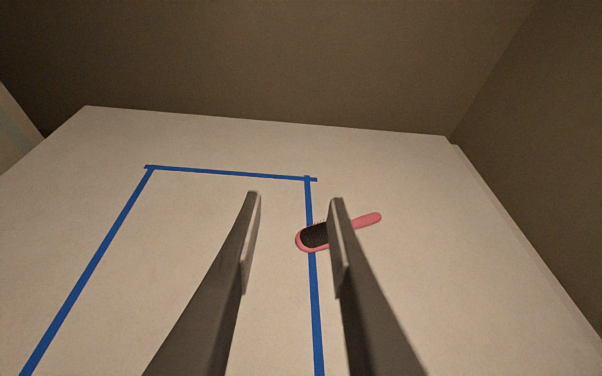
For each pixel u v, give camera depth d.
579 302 1.111
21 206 0.556
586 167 1.120
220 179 0.678
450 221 0.662
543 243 1.280
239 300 0.067
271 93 1.795
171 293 0.464
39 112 1.893
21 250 0.489
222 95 1.804
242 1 1.407
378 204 0.677
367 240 0.592
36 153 0.671
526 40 1.453
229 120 0.880
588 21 1.152
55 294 0.442
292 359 0.413
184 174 0.676
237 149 0.774
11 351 0.381
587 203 1.107
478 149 1.757
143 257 0.505
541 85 1.348
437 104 1.863
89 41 1.548
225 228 0.573
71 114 1.906
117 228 0.543
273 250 0.547
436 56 1.621
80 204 0.576
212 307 0.051
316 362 0.413
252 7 1.427
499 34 1.532
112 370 0.379
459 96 1.818
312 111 1.899
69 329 0.409
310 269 0.526
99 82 1.731
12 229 0.516
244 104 1.855
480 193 0.753
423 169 0.805
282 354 0.416
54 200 0.575
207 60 1.631
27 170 0.628
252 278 0.499
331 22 1.482
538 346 0.469
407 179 0.762
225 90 1.777
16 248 0.490
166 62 1.639
